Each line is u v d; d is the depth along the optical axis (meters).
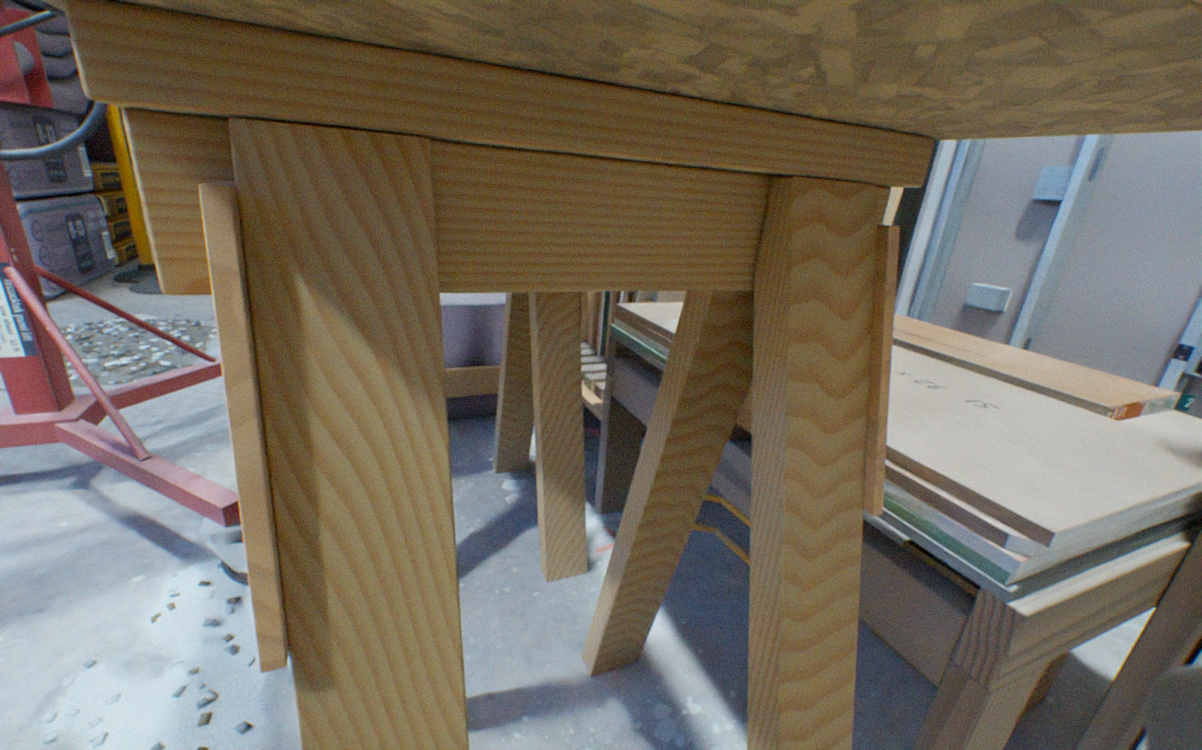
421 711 0.310
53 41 2.560
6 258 1.012
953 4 0.147
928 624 0.514
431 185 0.278
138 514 1.136
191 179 0.262
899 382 0.750
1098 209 1.673
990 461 0.533
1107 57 0.183
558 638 0.915
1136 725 0.601
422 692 0.309
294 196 0.254
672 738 0.764
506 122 0.287
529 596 1.001
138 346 1.995
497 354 1.656
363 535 0.285
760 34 0.189
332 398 0.271
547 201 0.337
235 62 0.234
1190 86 0.211
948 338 0.990
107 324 2.236
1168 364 1.555
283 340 0.259
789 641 0.430
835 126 0.374
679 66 0.249
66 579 0.953
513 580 1.037
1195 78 0.199
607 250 0.365
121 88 0.222
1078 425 0.646
